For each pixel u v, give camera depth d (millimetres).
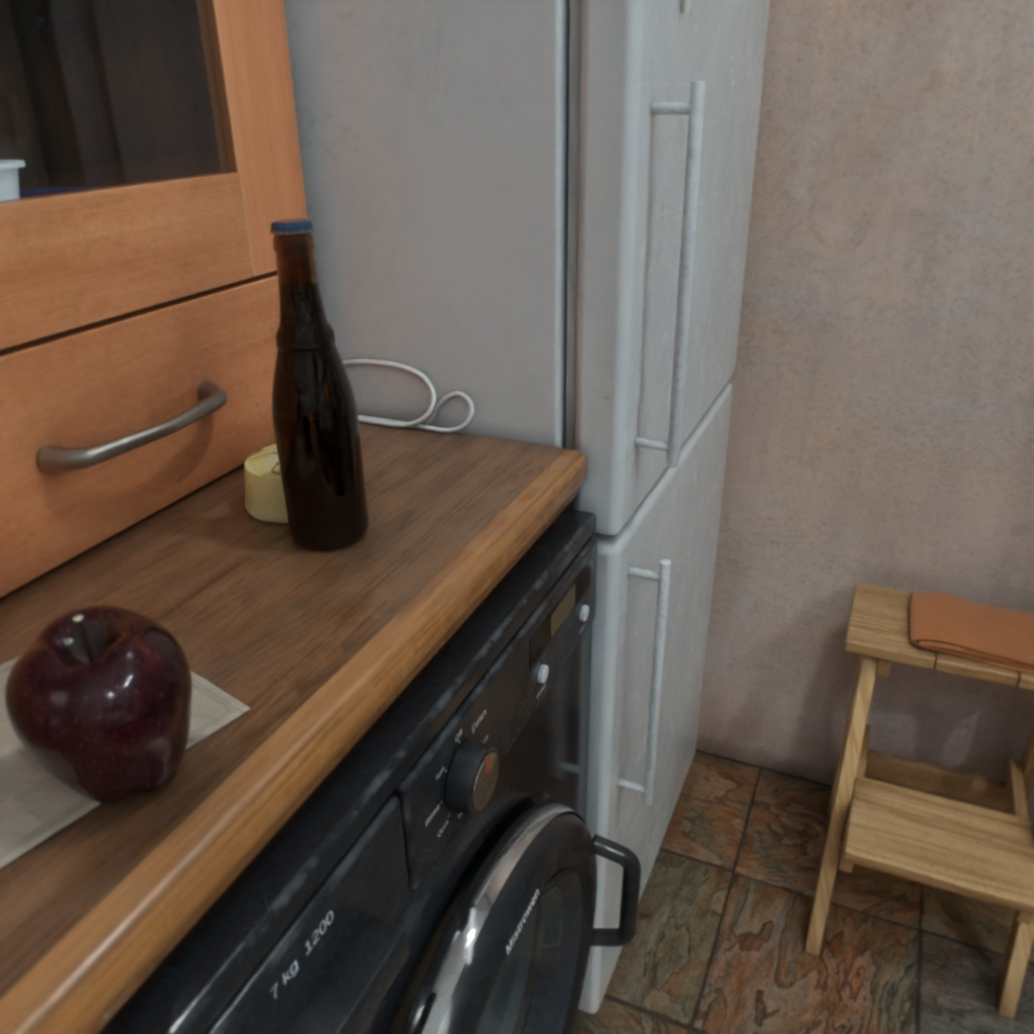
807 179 1218
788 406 1369
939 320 1224
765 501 1453
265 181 737
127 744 370
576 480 781
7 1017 309
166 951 380
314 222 830
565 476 758
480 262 776
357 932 502
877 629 1278
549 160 710
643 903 1410
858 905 1396
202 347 703
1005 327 1192
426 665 603
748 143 1110
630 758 1082
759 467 1432
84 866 373
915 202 1174
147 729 374
